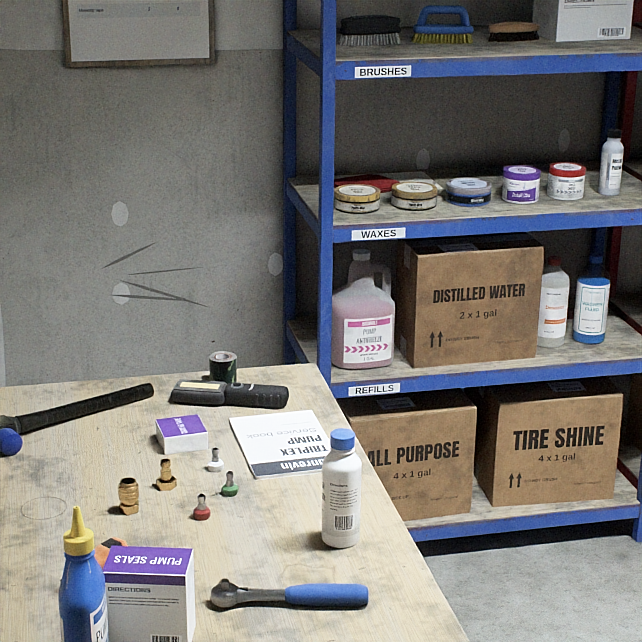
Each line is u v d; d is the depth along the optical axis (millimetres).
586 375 3323
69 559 1444
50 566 1737
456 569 3410
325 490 1765
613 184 3264
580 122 3566
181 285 3483
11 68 3185
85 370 3510
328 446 2062
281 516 1867
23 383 3485
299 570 1735
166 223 3412
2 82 3192
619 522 3645
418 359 3246
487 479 3506
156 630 1548
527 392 3421
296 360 3637
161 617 1541
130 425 2138
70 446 2066
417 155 3496
